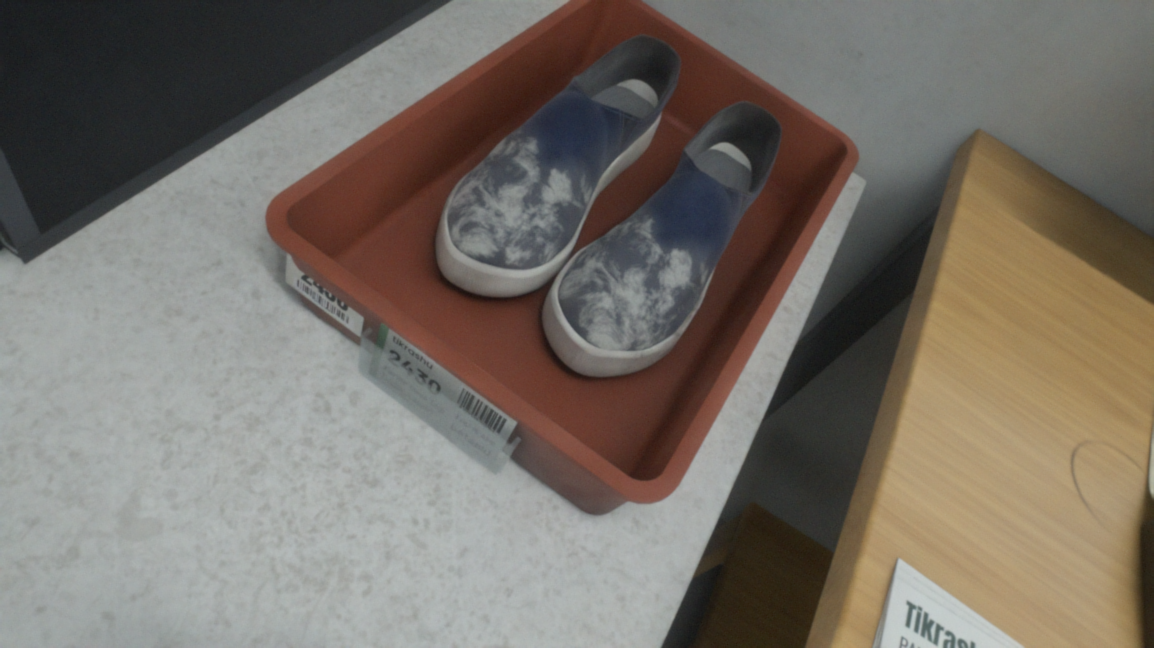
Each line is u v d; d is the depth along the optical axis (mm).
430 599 364
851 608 321
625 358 439
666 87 585
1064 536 383
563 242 476
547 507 410
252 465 374
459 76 479
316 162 498
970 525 368
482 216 448
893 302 703
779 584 778
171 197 448
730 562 776
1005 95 586
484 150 548
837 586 339
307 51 508
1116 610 366
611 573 400
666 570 410
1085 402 449
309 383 408
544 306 465
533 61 548
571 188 476
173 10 385
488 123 540
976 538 364
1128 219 601
